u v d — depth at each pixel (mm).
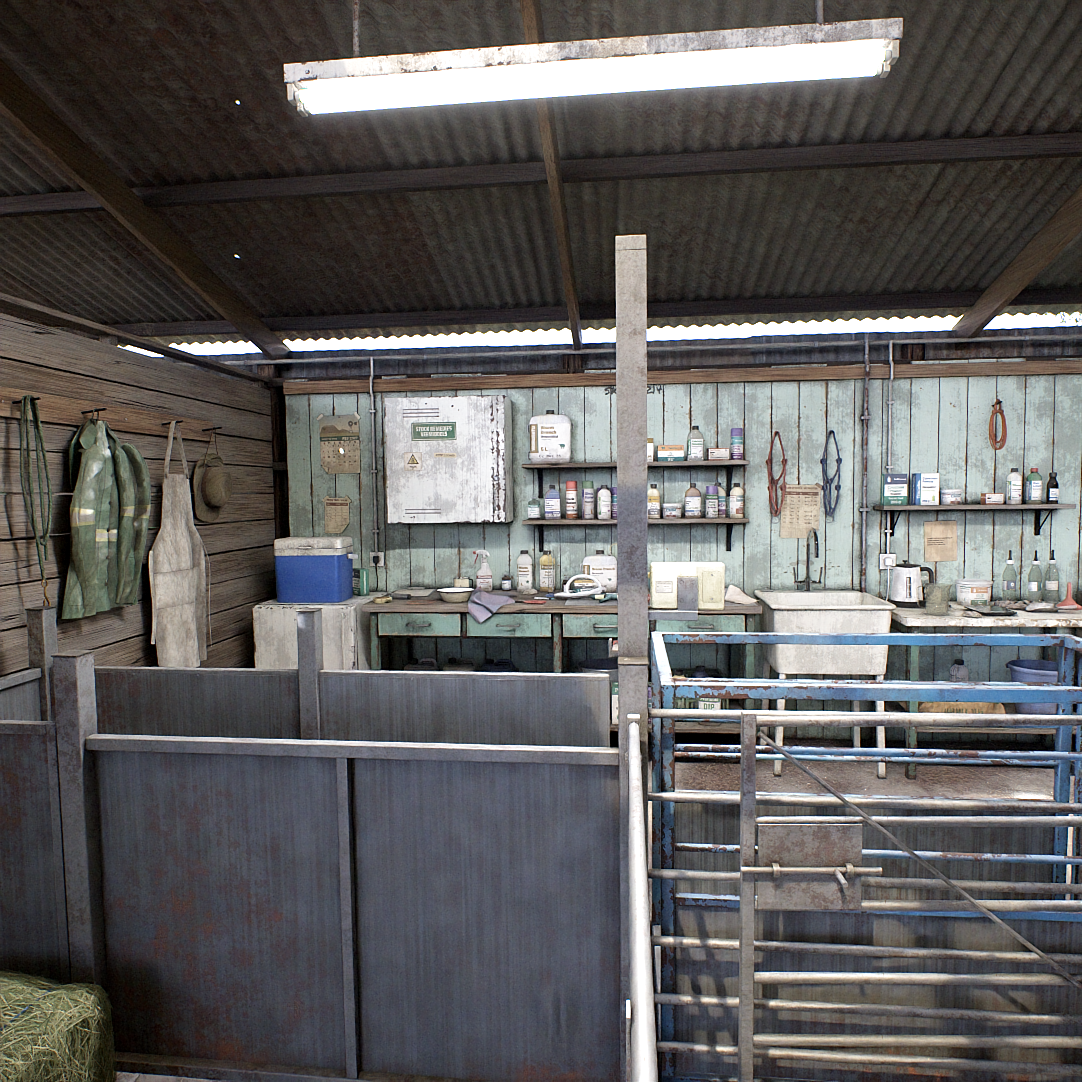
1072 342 4227
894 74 2666
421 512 4215
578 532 4420
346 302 4332
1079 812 1535
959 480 4174
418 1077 1745
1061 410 4093
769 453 4219
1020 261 3577
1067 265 3811
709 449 4161
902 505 4101
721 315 4427
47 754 1787
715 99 2789
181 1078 1865
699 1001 1645
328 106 2049
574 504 4275
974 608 3830
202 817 1770
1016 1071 1580
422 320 4390
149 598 3422
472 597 3902
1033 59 2576
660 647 2066
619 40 1888
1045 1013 1576
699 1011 1720
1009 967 1639
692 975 1717
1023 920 1629
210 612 3918
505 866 1697
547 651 4485
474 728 2356
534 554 4461
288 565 4094
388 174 3179
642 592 1642
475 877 1706
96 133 2996
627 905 1627
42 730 1772
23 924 1823
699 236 3629
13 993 1634
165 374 3541
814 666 3745
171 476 3452
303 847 1747
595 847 1671
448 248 3780
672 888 1696
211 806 1765
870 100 2768
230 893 1774
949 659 4240
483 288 4164
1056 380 4086
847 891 1492
